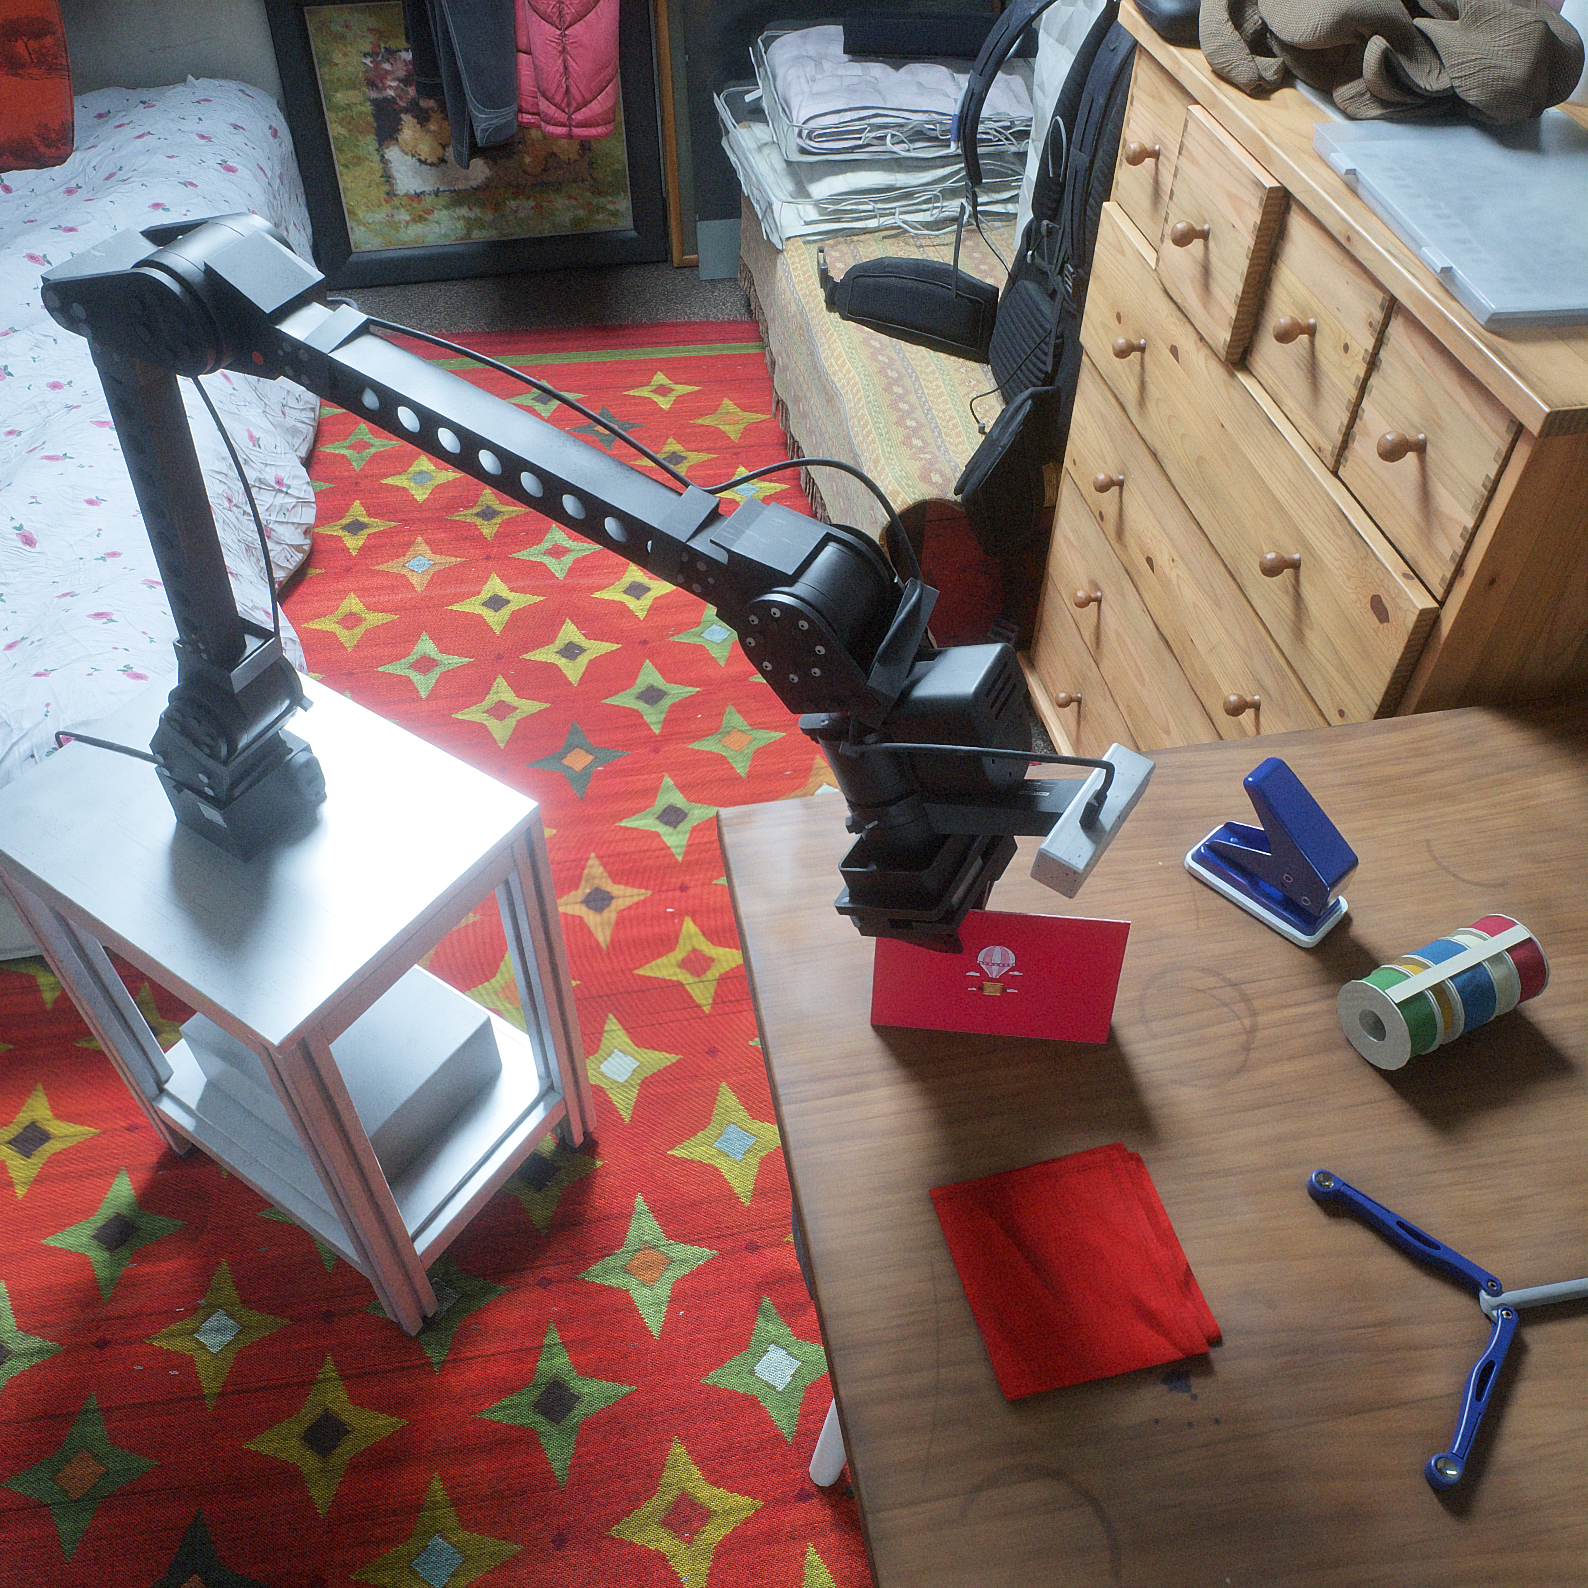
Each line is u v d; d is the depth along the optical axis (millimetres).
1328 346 1188
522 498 762
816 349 2248
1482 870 985
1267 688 1374
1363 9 1192
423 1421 1431
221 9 2767
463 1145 1482
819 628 697
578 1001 1788
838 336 2196
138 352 799
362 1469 1399
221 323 765
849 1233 798
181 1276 1535
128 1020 1447
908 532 1993
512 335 2939
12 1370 1464
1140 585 1648
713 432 2690
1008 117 2368
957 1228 794
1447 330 1010
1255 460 1319
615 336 2940
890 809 768
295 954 1122
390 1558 1343
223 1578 1330
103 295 780
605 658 2241
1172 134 1421
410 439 774
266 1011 1084
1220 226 1304
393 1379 1460
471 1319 1505
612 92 2376
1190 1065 875
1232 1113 852
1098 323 1645
